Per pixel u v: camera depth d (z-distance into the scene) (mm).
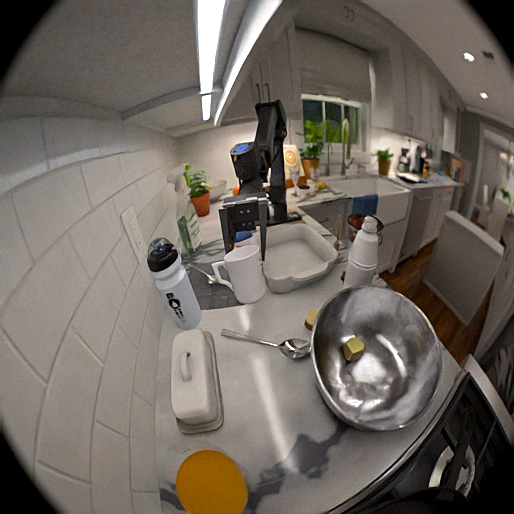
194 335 313
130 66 129
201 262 609
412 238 1562
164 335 379
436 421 135
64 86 67
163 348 350
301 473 157
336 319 323
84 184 176
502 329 243
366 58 1024
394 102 1061
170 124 661
